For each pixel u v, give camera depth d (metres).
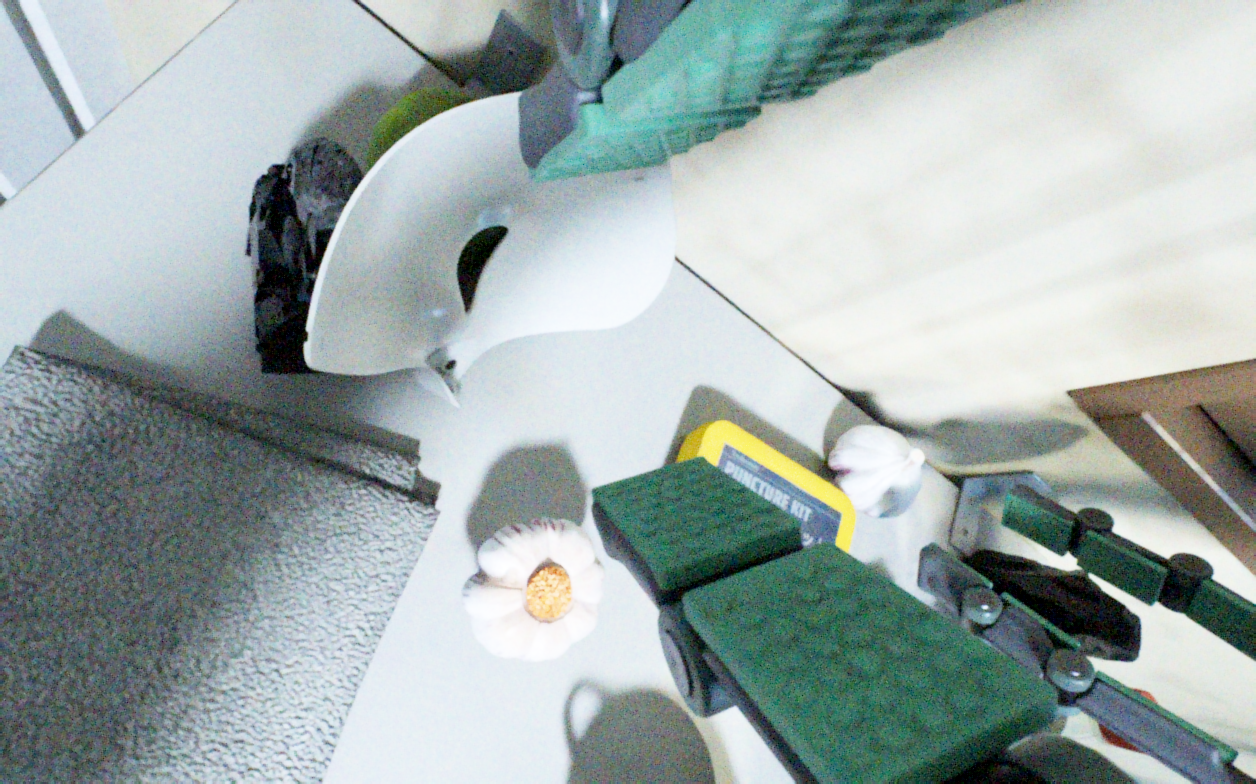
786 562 0.086
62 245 0.233
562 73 0.075
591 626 0.252
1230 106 0.199
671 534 0.096
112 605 0.213
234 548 0.231
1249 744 0.685
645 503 0.108
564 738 0.289
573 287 0.309
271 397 0.257
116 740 0.206
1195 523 0.391
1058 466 0.401
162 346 0.242
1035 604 0.392
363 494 0.254
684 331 0.362
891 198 0.282
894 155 0.264
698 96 0.059
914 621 0.071
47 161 0.454
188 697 0.218
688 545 0.092
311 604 0.240
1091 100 0.215
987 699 0.059
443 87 0.317
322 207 0.190
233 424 0.240
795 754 0.064
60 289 0.231
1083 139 0.227
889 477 0.360
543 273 0.295
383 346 0.219
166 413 0.228
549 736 0.286
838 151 0.273
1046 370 0.333
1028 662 0.268
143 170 0.249
